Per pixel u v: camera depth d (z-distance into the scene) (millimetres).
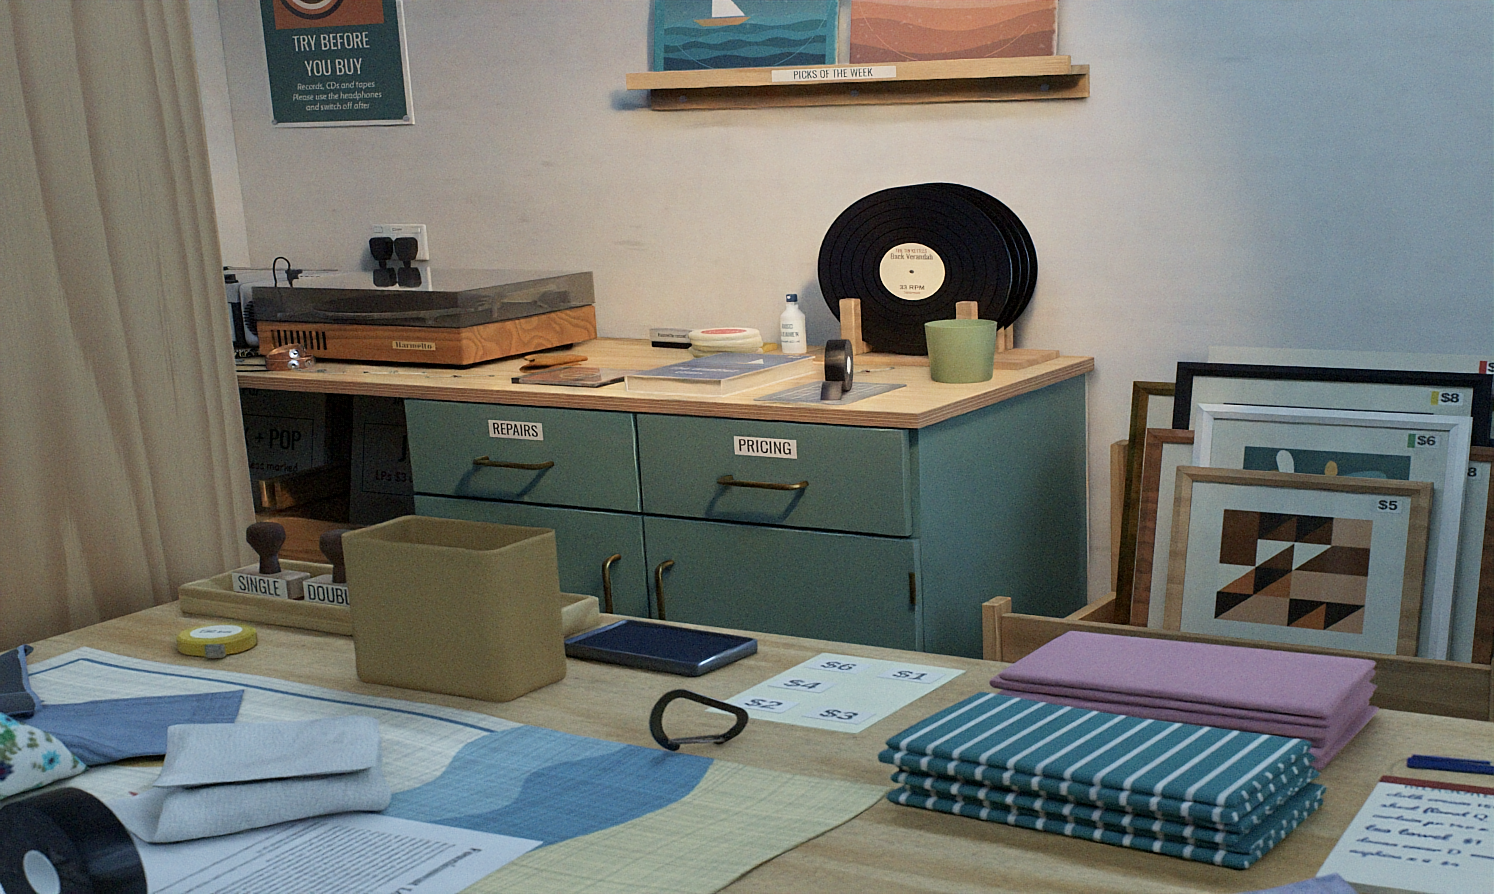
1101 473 2989
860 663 1299
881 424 2512
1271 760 987
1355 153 2679
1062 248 2926
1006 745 1023
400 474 3310
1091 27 2816
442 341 3006
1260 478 2637
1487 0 2546
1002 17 2844
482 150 3408
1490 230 2618
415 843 1012
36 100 1428
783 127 3105
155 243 1531
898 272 2897
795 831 1010
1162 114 2798
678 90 3168
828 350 2628
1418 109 2624
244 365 3154
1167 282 2859
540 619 1266
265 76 3602
